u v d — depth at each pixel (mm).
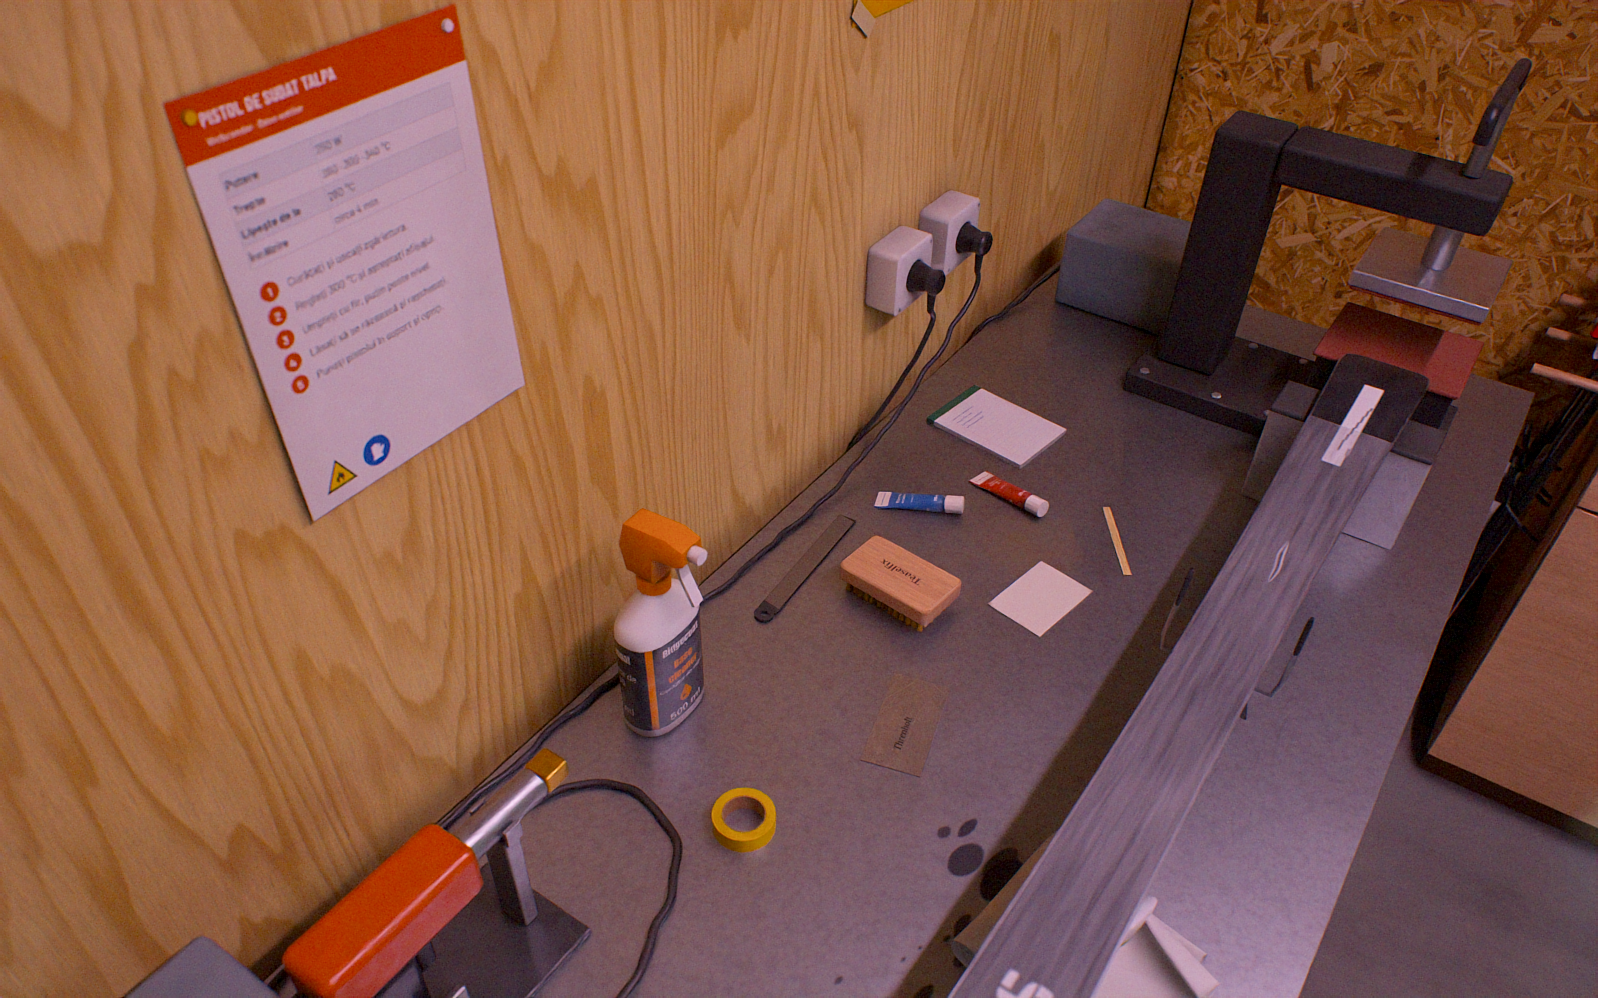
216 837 883
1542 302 2199
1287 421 1365
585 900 1022
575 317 990
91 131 611
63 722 735
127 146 629
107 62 604
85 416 669
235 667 833
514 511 1025
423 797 1080
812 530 1392
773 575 1333
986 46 1427
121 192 636
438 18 758
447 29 764
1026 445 1513
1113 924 854
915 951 992
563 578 1127
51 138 596
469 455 948
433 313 851
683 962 981
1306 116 2254
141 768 799
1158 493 1455
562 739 1154
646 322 1076
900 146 1346
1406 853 2119
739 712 1183
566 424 1037
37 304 622
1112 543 1384
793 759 1140
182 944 898
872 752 1146
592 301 1000
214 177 674
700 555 1003
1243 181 1422
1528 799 2164
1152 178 2495
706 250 1109
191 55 638
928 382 1629
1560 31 1957
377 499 883
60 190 609
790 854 1061
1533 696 1990
